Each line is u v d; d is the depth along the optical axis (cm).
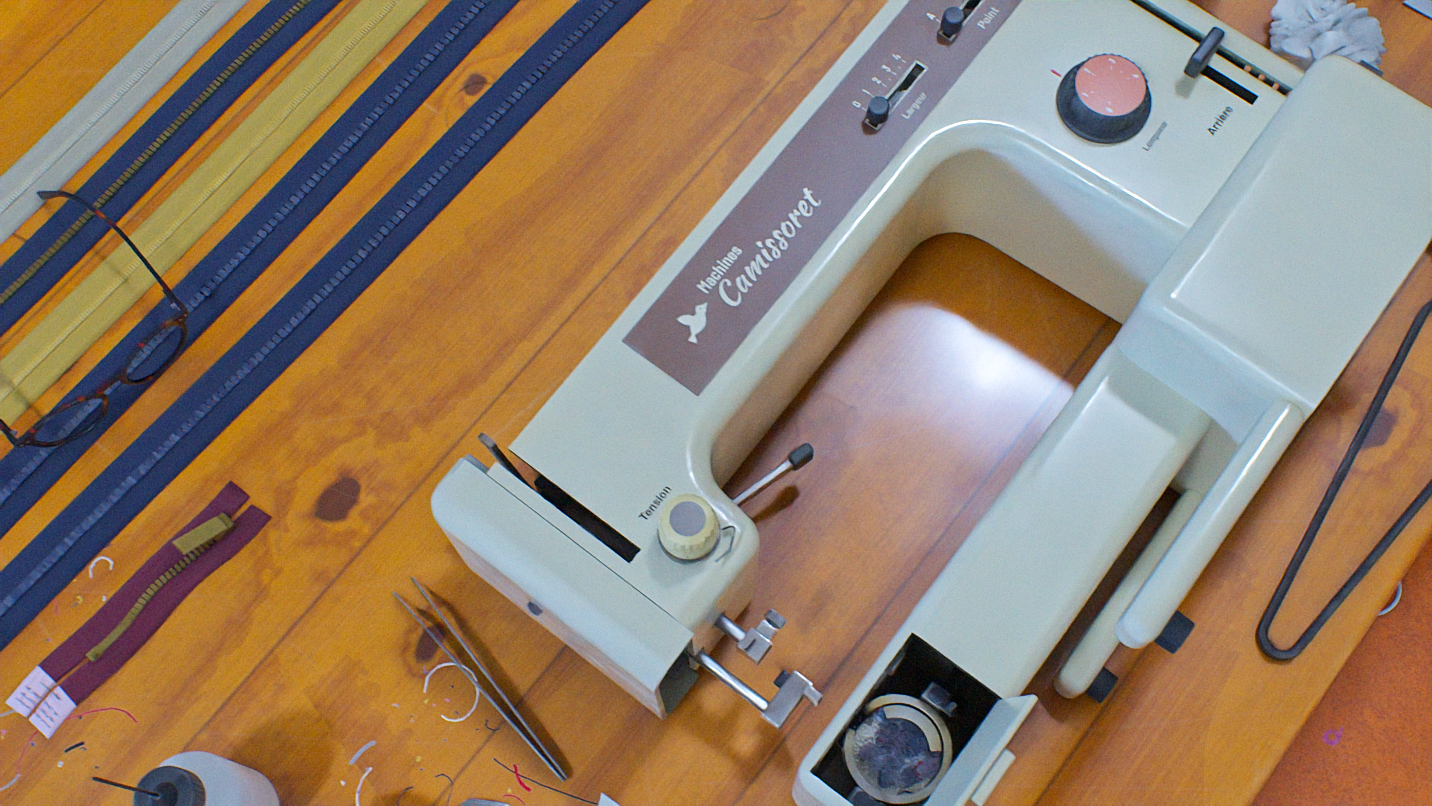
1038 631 65.5
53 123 85.8
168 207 84.0
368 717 75.0
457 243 83.2
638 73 86.6
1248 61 74.2
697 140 85.2
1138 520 67.4
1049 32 74.8
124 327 81.8
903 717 67.5
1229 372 64.7
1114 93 71.8
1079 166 72.4
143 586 77.2
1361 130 67.5
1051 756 74.2
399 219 83.5
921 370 80.7
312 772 74.2
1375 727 149.3
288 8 88.0
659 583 66.1
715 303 70.2
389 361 81.1
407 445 79.5
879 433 79.5
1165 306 65.0
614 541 71.3
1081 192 72.6
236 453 79.5
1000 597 66.0
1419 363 80.6
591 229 83.5
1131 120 72.0
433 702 75.2
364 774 74.1
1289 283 65.2
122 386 80.6
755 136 85.2
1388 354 80.7
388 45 87.3
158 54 87.1
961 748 72.4
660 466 67.8
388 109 85.9
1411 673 150.9
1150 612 60.6
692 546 64.4
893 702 67.5
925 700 67.4
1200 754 74.1
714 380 69.1
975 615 65.7
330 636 76.3
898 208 72.6
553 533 66.8
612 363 69.4
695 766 74.1
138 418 80.1
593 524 71.6
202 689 75.5
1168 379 68.5
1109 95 71.8
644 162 84.7
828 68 86.6
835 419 79.8
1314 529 77.1
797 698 70.5
